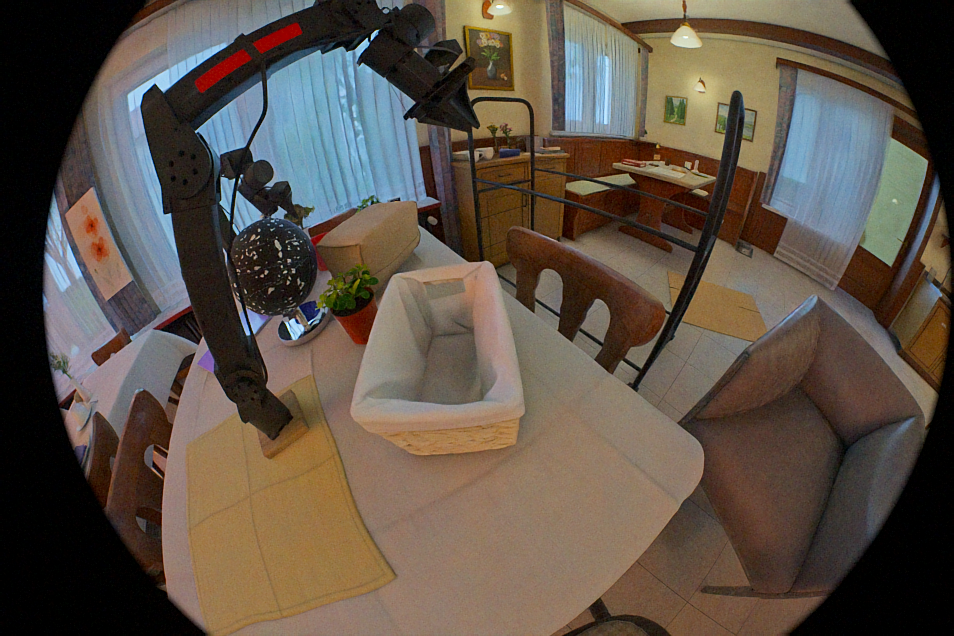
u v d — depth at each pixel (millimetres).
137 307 541
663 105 2576
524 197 1802
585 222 2432
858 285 1091
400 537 179
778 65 998
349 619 82
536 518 201
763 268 1849
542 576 145
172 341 533
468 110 316
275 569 101
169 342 516
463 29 1267
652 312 368
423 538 181
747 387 388
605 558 150
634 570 429
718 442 439
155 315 673
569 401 324
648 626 132
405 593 124
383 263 509
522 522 198
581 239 2418
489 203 1651
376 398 211
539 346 413
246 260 288
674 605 263
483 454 270
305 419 289
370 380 210
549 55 1568
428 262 667
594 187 2304
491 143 1923
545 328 446
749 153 1912
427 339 389
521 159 1606
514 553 169
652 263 1999
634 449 252
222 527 110
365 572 136
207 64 71
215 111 114
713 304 1485
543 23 1517
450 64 279
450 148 1597
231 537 106
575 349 401
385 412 179
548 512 205
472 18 1239
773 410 415
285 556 121
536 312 1583
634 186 2632
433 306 370
